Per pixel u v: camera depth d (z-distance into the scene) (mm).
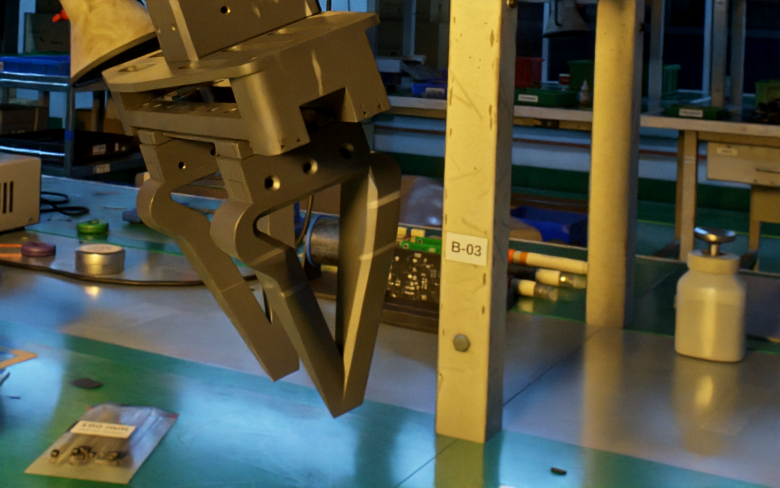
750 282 1456
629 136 1235
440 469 834
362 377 363
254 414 931
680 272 1513
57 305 1241
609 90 1245
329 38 315
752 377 1081
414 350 1126
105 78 408
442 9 5500
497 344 905
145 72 379
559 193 7625
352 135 343
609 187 1243
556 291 1384
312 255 1343
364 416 936
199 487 787
